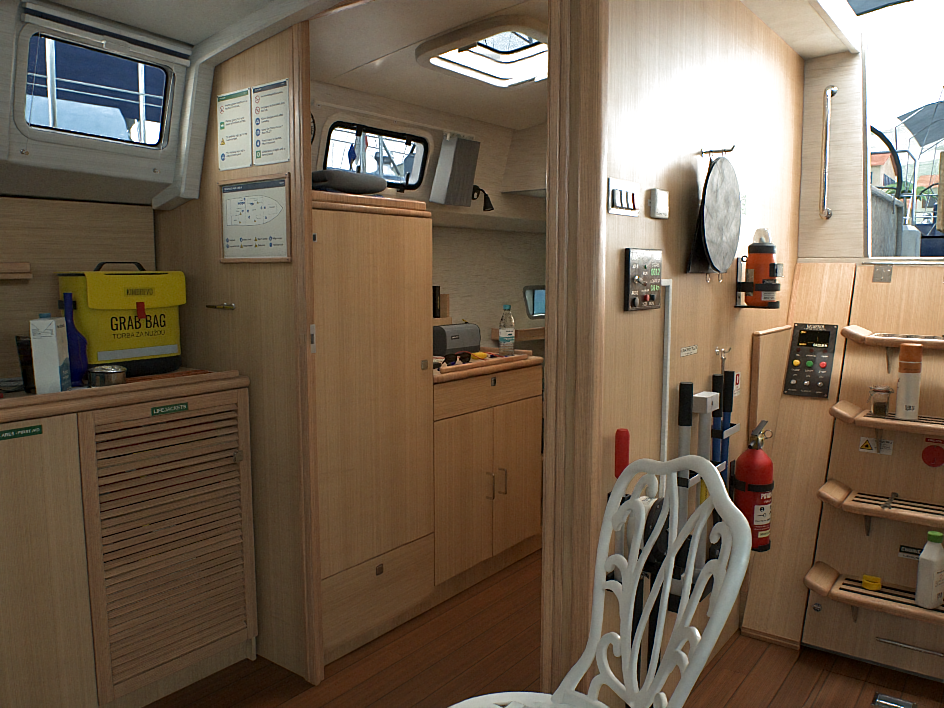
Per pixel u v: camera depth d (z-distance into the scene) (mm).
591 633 1351
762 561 2516
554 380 1590
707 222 1853
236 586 2231
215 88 2230
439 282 3710
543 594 1659
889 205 4332
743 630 2479
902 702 2077
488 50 2653
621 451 1623
